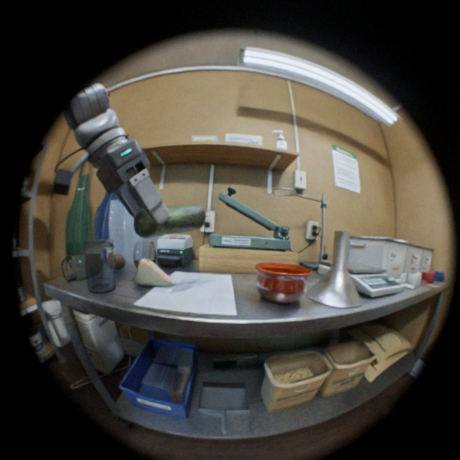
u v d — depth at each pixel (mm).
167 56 527
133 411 379
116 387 592
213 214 860
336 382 500
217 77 763
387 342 588
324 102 830
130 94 721
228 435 363
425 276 446
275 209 916
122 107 737
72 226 788
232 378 728
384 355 522
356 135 878
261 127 848
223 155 755
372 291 321
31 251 437
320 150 885
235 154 738
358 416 400
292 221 930
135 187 171
